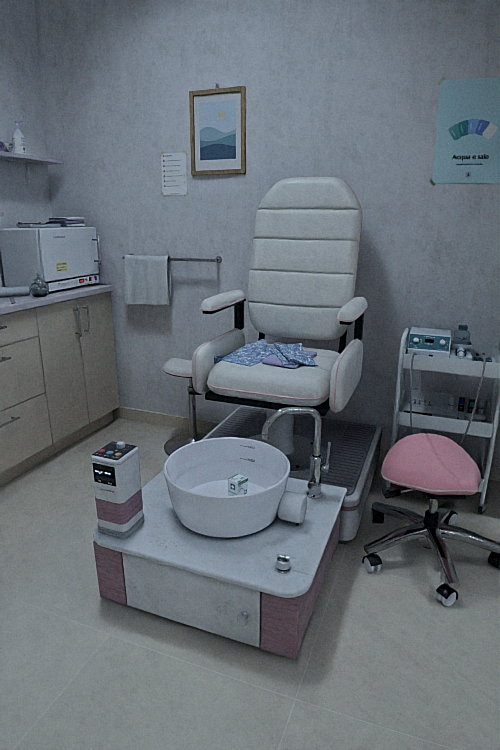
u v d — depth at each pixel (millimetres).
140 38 2434
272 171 2389
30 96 2656
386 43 2056
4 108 2509
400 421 2100
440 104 2049
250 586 1343
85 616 1565
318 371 1890
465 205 2127
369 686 1325
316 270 2167
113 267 2877
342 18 2088
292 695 1300
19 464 2432
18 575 1743
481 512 2108
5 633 1488
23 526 2030
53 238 2479
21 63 2567
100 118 2639
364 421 2581
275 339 2634
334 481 1974
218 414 2898
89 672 1362
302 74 2214
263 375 1861
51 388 2500
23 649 1432
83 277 2737
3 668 1365
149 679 1345
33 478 2415
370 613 1585
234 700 1286
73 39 2565
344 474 2026
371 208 2273
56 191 2874
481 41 1930
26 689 1303
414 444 1847
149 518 1636
